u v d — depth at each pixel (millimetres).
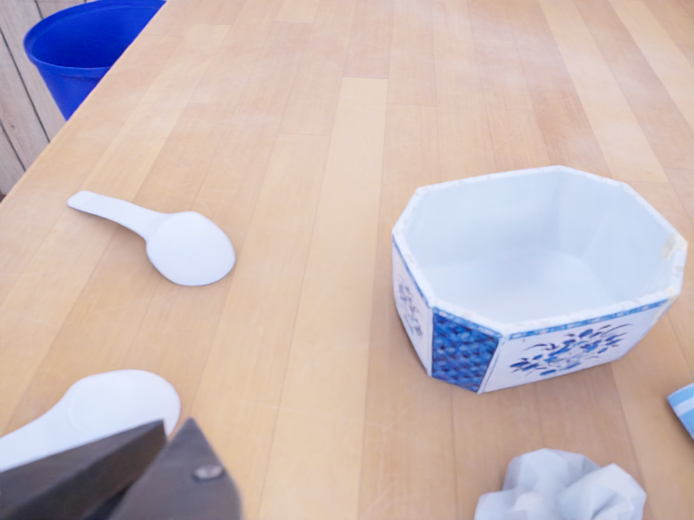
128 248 329
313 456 241
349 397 261
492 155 402
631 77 491
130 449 119
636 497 184
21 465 101
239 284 310
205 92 459
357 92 463
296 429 249
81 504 100
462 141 414
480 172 387
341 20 567
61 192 365
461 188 282
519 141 416
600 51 527
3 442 229
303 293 306
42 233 337
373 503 227
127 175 379
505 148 409
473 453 243
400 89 468
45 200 359
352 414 255
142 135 413
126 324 289
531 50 525
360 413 256
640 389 267
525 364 242
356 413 255
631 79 489
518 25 566
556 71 496
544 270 314
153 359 274
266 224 346
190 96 454
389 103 451
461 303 296
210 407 256
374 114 439
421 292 232
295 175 381
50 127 1208
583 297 301
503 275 311
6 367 269
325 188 372
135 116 432
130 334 285
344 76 482
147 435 128
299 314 296
